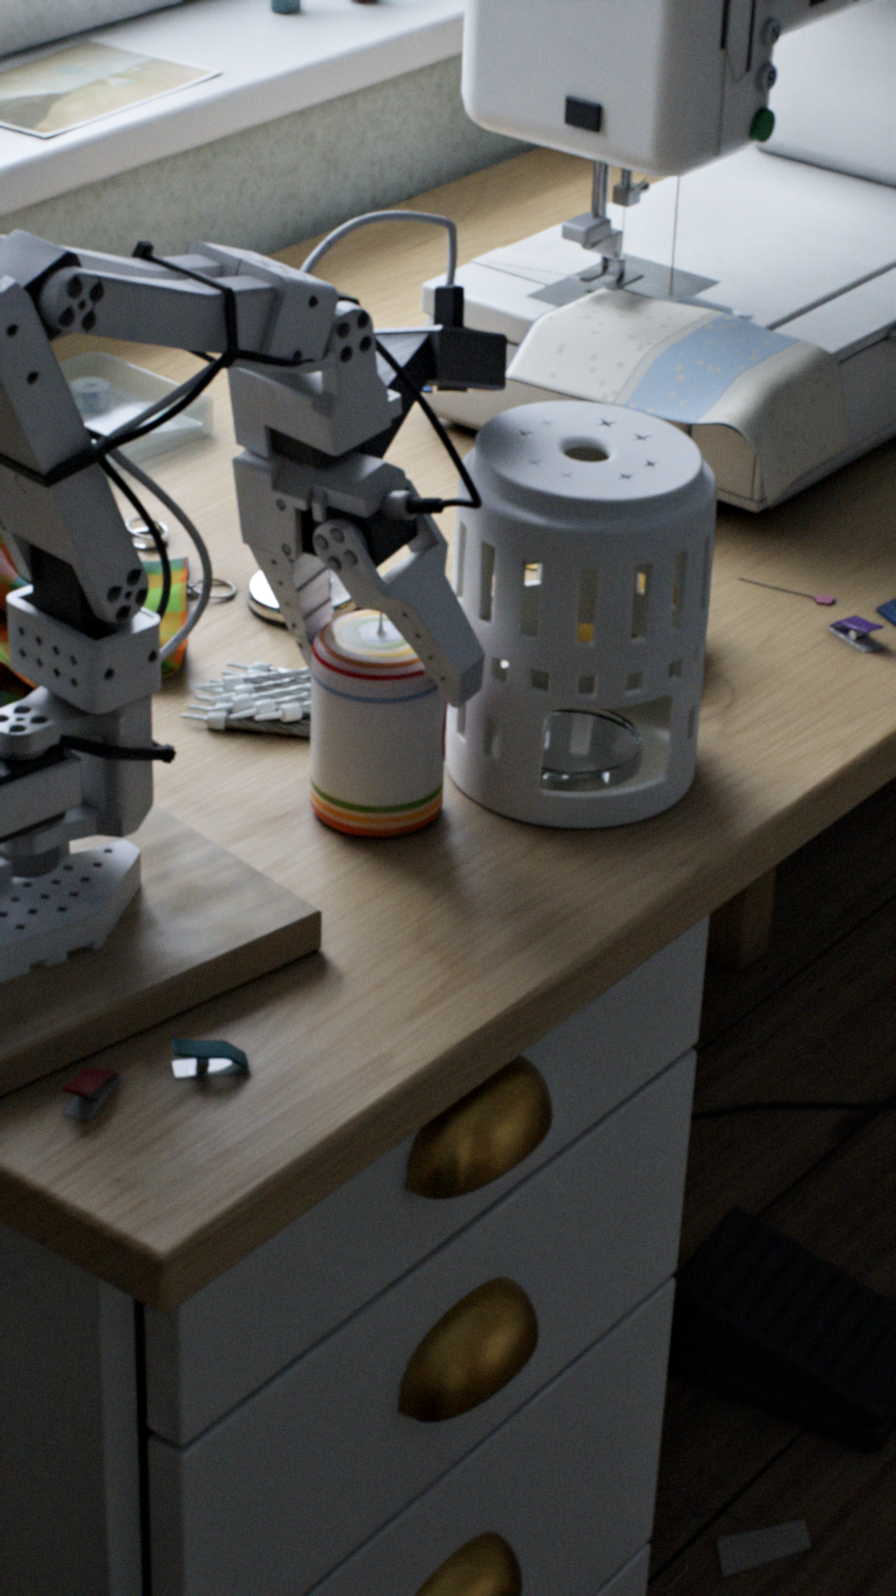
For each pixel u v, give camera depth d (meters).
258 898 1.151
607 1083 1.280
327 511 1.165
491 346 1.214
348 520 1.160
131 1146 1.046
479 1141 1.169
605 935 1.170
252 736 1.294
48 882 1.128
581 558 1.174
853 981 2.476
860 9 1.654
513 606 1.194
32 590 1.108
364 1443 1.217
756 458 1.460
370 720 1.195
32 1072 1.072
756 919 2.468
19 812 1.105
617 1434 1.413
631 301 1.526
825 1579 1.897
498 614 1.200
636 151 1.436
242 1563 1.171
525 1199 1.256
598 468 1.192
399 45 1.807
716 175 1.699
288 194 1.828
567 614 1.186
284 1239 1.113
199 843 1.184
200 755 1.278
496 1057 1.127
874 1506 1.954
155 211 1.737
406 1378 1.223
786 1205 2.221
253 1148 1.047
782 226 1.632
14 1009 1.083
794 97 1.703
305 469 1.166
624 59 1.419
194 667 1.345
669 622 1.201
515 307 1.517
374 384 1.138
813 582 1.438
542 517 1.175
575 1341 1.342
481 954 1.156
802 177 1.702
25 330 1.004
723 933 2.470
